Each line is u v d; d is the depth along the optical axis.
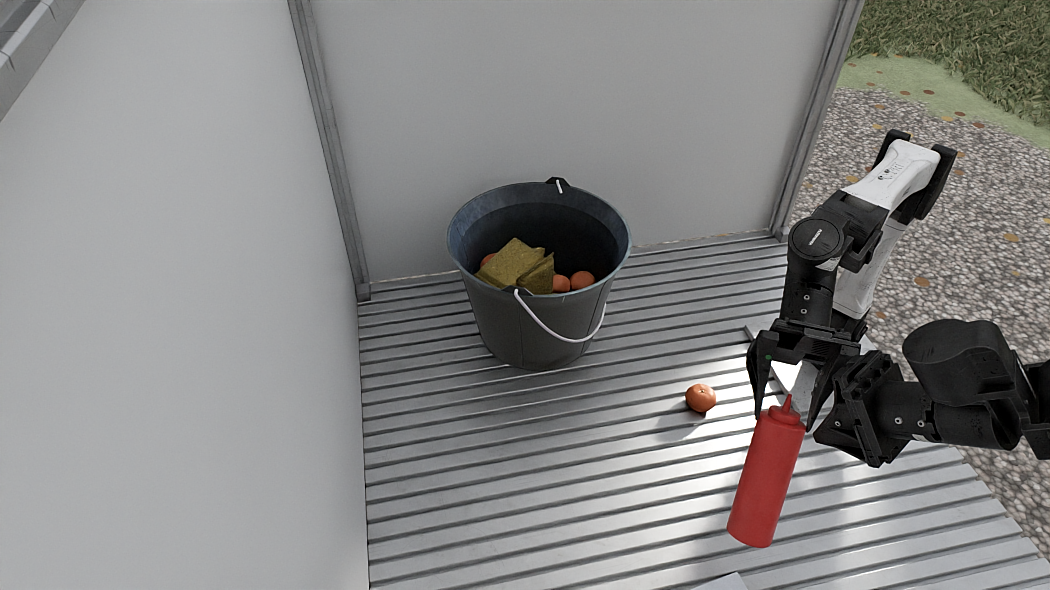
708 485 1.082
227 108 0.539
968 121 3.426
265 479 0.491
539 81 1.200
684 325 1.349
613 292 1.412
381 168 1.248
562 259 1.360
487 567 0.979
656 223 1.493
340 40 1.076
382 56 1.108
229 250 0.483
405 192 1.294
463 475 1.089
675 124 1.326
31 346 0.227
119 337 0.291
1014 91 3.615
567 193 1.283
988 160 3.158
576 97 1.237
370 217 1.315
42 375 0.231
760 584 0.967
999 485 1.905
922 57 3.980
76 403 0.249
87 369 0.261
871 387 0.663
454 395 1.208
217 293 0.440
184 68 0.441
